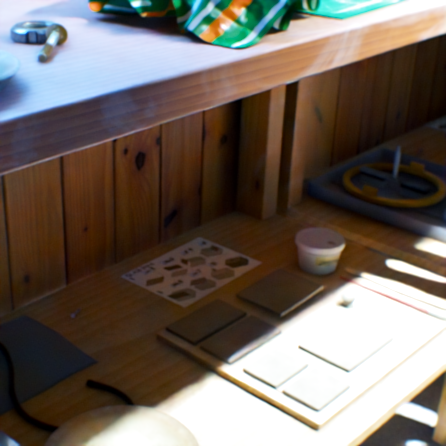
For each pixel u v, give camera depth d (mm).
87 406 1120
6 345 1244
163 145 1500
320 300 1355
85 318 1317
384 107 2047
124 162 1441
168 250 1528
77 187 1378
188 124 1531
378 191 1781
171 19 694
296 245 1555
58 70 549
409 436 1532
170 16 704
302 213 1683
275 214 1676
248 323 1277
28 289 1373
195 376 1185
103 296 1378
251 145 1606
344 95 1892
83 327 1293
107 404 1125
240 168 1645
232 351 1209
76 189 1378
